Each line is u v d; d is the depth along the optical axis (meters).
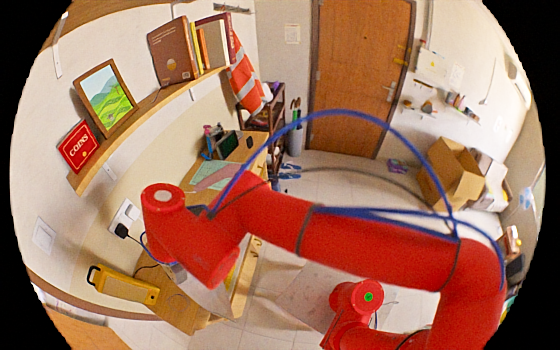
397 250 0.124
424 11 0.509
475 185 0.867
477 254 0.066
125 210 0.416
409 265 0.112
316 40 1.169
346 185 1.779
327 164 2.014
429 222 1.333
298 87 1.595
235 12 0.781
